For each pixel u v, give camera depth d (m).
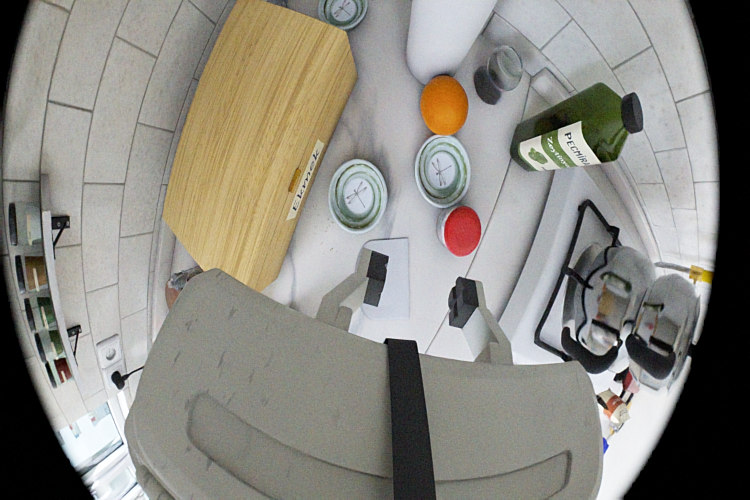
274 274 0.374
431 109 0.307
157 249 0.389
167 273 0.427
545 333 0.265
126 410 0.271
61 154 0.109
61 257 0.117
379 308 0.374
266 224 0.270
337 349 0.067
